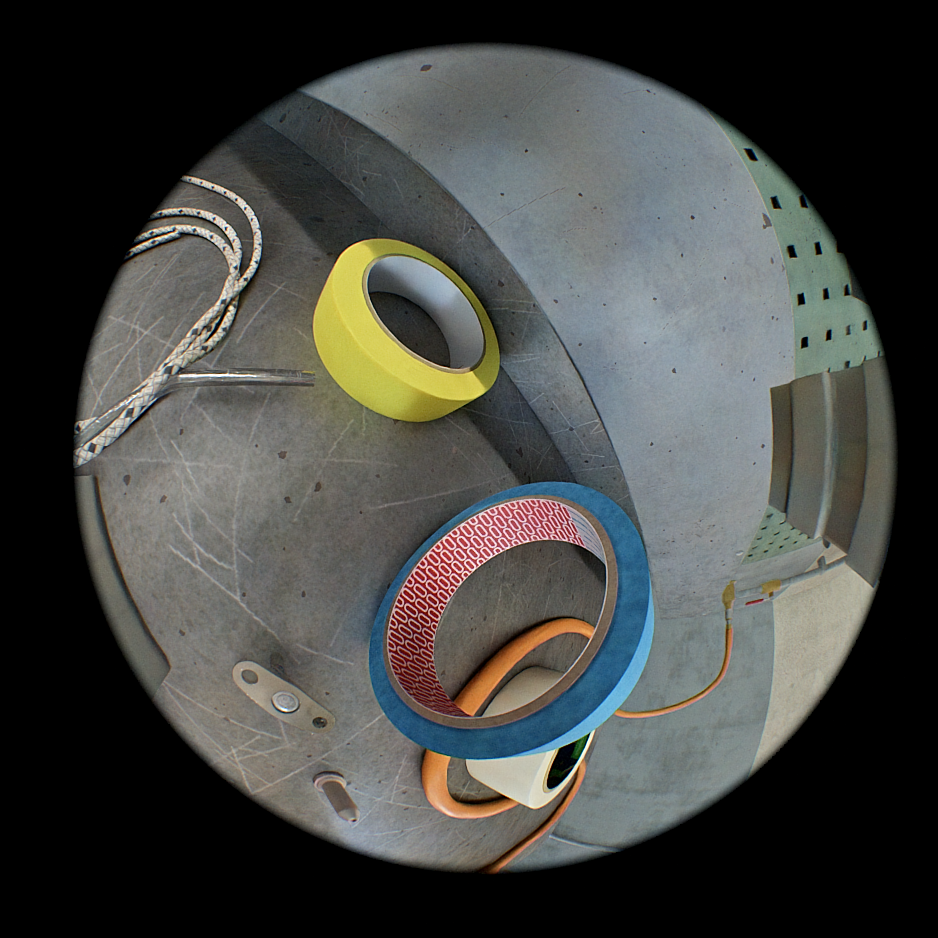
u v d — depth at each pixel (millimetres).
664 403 79
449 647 100
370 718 57
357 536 85
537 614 163
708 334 53
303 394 79
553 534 95
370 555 87
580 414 211
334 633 65
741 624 437
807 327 50
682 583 186
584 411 207
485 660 114
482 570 132
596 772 325
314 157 64
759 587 294
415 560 96
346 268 69
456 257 142
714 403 68
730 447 76
